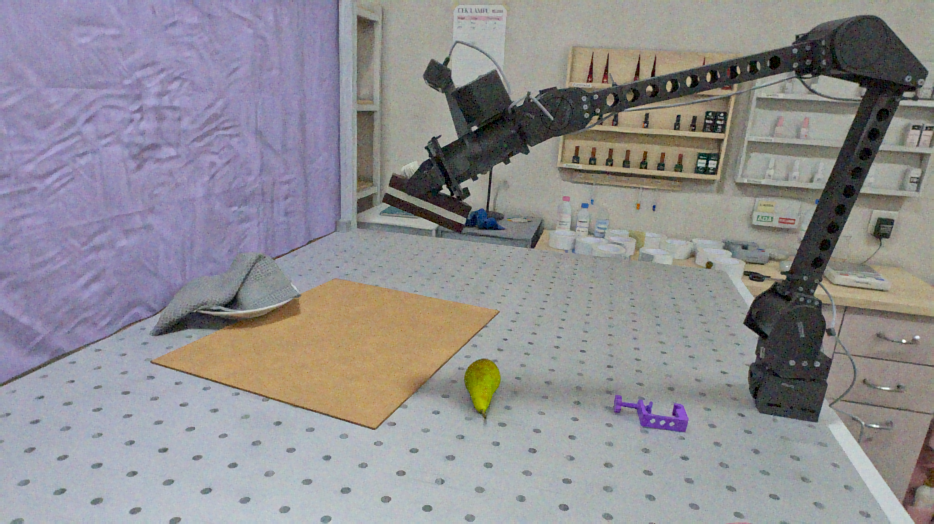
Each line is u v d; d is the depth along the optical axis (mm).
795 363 869
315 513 642
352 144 1829
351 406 853
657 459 777
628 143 2223
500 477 721
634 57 2132
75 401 831
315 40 1616
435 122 2389
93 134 961
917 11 1901
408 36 2316
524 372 999
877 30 727
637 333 1198
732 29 2042
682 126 2160
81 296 976
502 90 758
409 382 933
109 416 799
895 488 1896
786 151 2101
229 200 1337
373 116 2408
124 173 1029
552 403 903
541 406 892
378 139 2432
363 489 685
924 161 1986
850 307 1771
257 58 1369
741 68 765
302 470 712
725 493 716
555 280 1515
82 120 934
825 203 836
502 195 2410
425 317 1205
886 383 1809
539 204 2383
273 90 1450
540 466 747
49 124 881
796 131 2075
